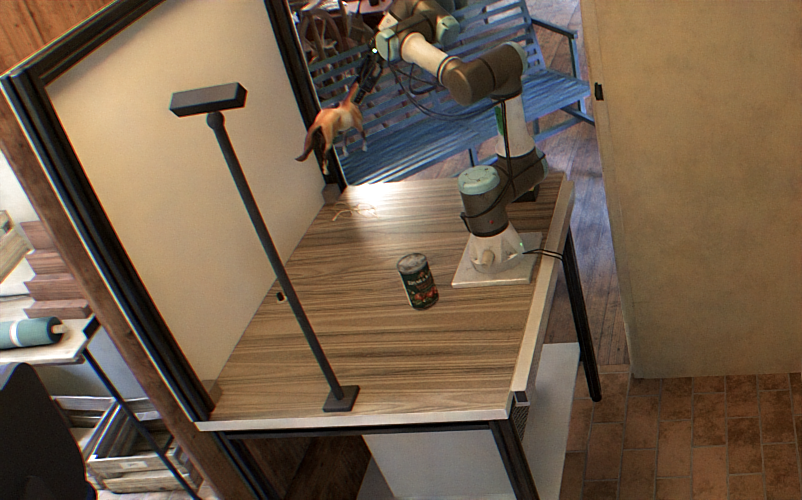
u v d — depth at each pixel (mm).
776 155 2037
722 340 2476
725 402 2492
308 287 1597
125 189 1103
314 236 1747
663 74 1858
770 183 2095
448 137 2936
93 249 1016
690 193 2098
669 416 2444
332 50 3263
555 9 5386
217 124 947
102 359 2311
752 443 2366
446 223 1779
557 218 1796
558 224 1777
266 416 1311
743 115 1951
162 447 2273
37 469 1310
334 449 1990
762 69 1869
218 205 1391
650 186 2073
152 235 1182
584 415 2442
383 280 1614
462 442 1779
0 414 1197
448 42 1505
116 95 1064
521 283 1600
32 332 1550
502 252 1595
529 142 1571
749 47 1827
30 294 1745
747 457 2325
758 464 2306
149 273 1175
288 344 1458
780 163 2054
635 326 2410
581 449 2338
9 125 918
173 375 1223
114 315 1191
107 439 2109
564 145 3784
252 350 1444
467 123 3016
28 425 1288
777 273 2308
